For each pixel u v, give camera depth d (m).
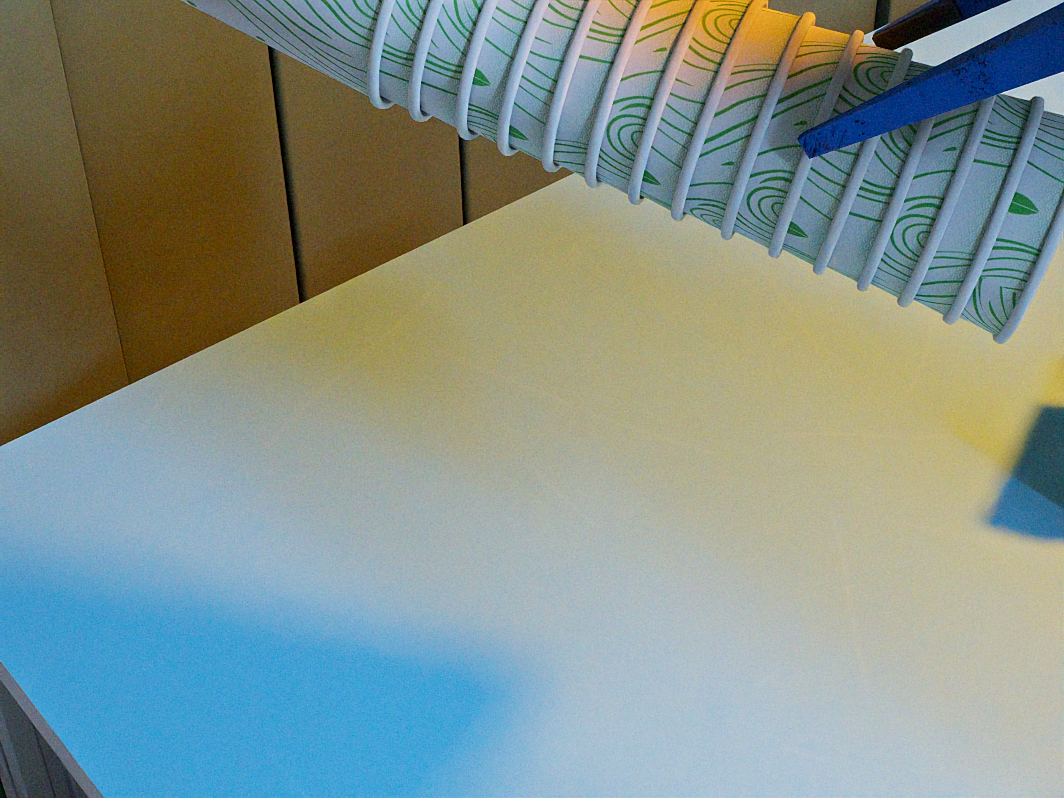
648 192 0.658
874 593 0.861
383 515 0.902
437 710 0.818
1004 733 0.804
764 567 0.874
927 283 0.638
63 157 0.993
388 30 0.646
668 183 0.646
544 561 0.879
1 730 0.980
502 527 0.895
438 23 0.641
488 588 0.868
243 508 0.907
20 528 0.900
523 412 0.952
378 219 1.178
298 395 0.964
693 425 0.943
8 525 0.902
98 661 0.841
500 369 0.975
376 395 0.963
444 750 0.802
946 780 0.787
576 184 1.088
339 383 0.970
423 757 0.800
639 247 1.045
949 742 0.801
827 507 0.901
